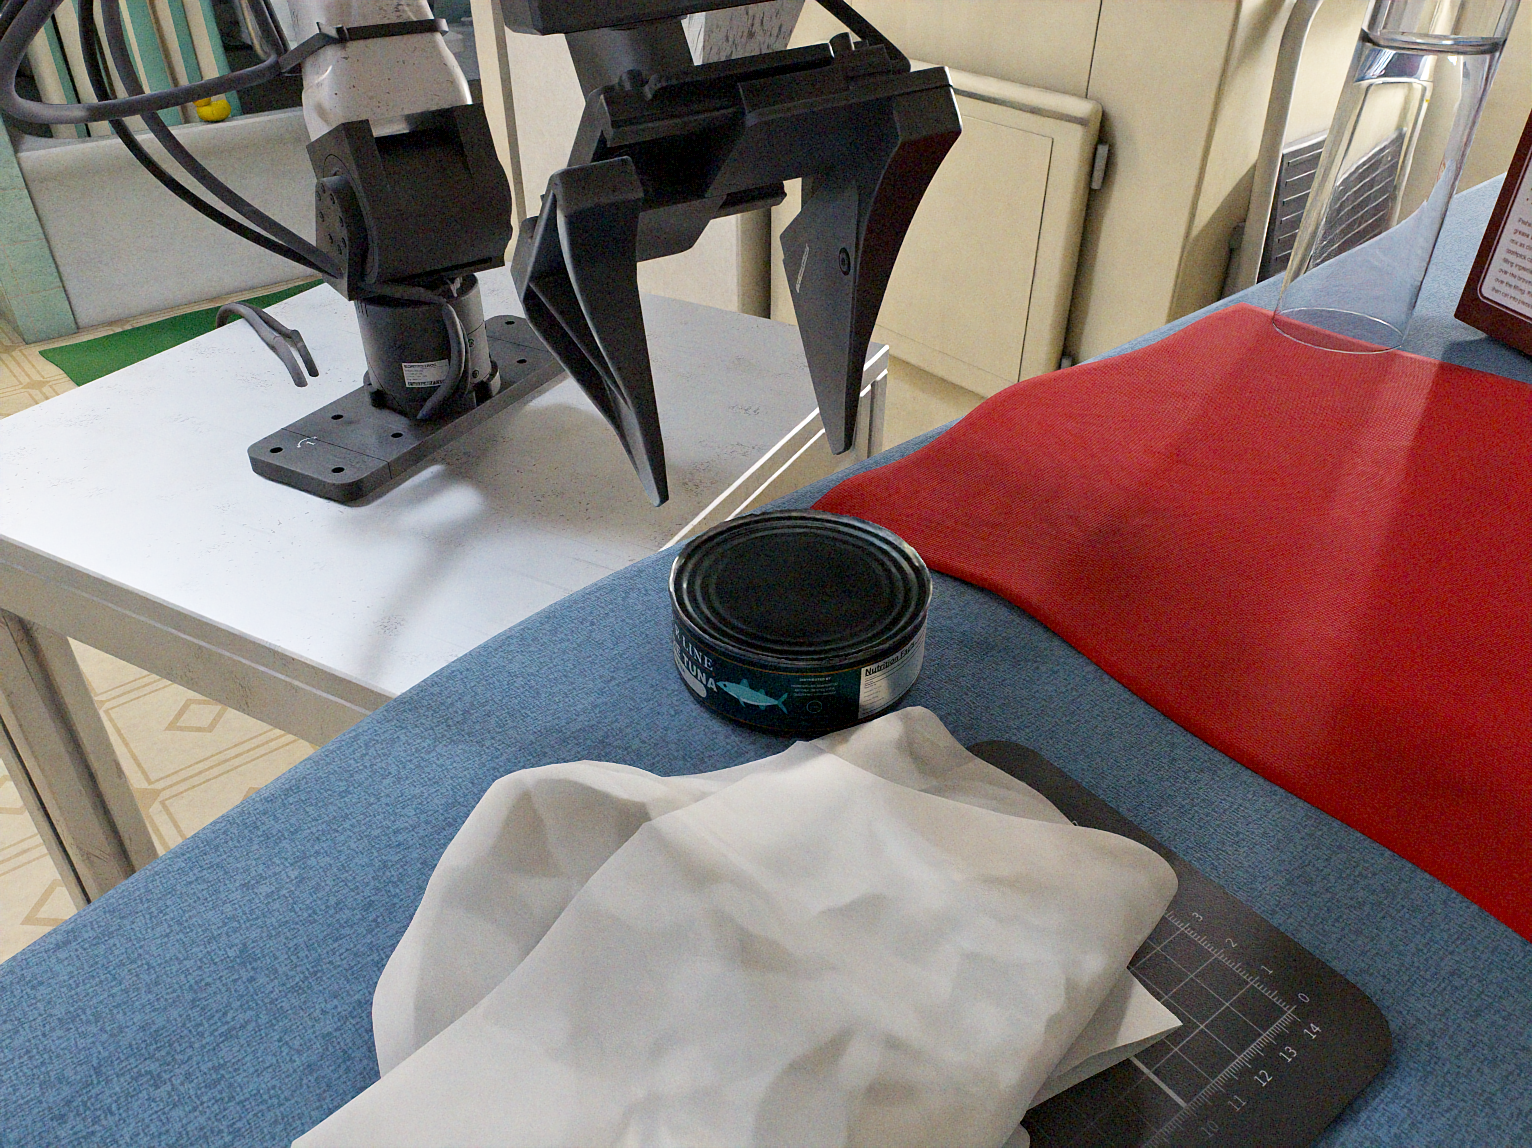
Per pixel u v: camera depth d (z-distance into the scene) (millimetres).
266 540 531
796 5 290
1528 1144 264
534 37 2150
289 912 312
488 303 759
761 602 376
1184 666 396
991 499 484
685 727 371
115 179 2659
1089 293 1498
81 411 632
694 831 259
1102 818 337
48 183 2581
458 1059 250
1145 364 591
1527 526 469
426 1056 252
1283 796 349
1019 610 423
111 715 1652
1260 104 1343
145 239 2750
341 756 360
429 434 593
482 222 555
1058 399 559
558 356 378
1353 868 327
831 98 305
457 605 492
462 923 262
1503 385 571
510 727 371
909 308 1696
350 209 531
